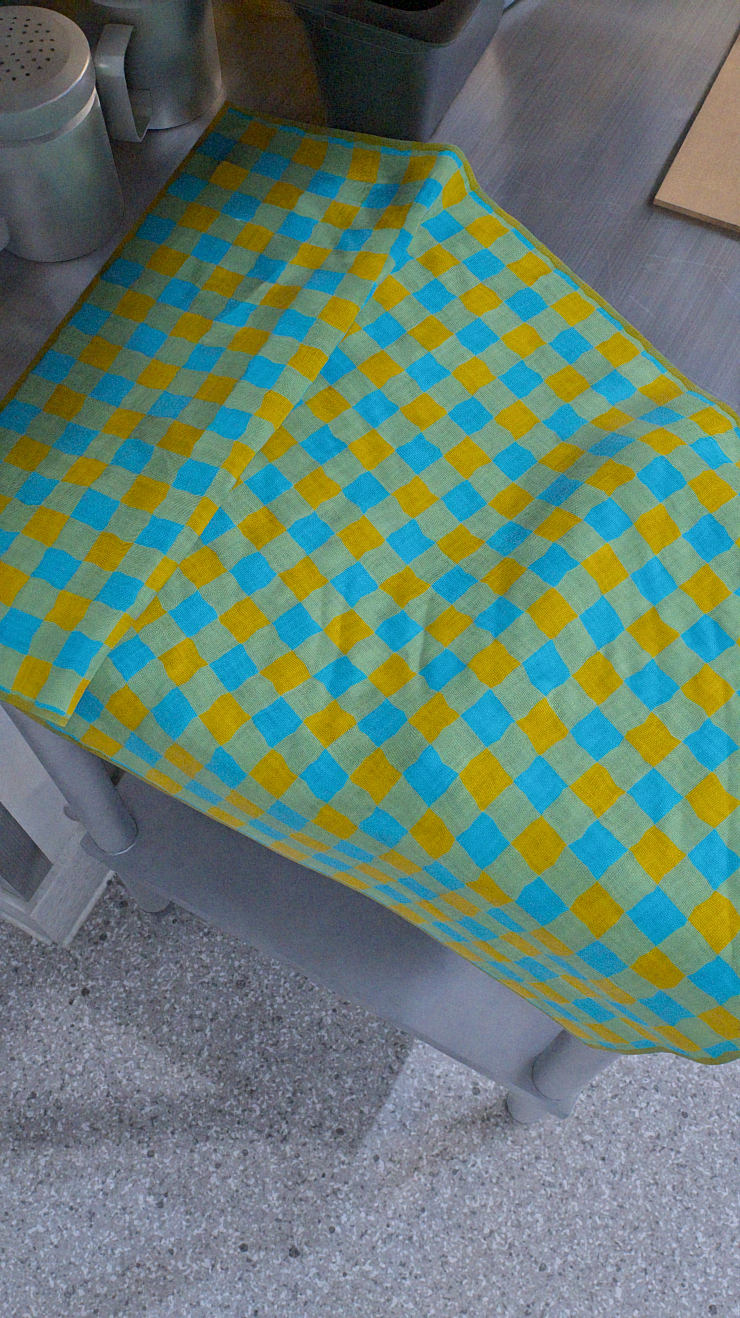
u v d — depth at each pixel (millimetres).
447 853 476
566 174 642
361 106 614
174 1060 1326
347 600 530
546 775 473
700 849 463
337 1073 1319
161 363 587
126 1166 1280
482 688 480
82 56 549
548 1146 1285
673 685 495
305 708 503
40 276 614
